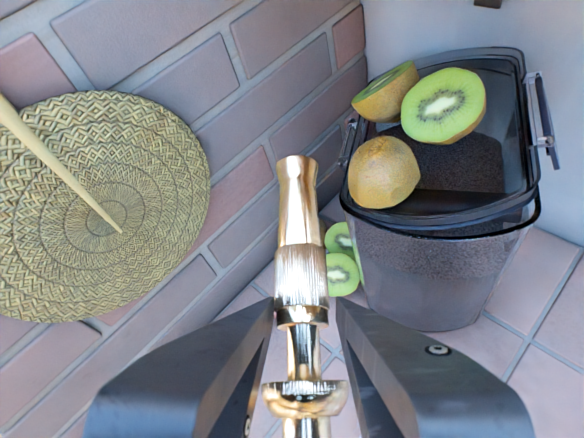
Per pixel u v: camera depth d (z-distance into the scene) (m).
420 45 0.426
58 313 0.317
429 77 0.282
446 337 0.426
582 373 0.380
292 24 0.375
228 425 0.101
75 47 0.251
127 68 0.281
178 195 0.352
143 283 0.369
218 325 0.106
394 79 0.298
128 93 0.279
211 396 0.073
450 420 0.064
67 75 0.258
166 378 0.074
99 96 0.263
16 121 0.234
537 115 0.388
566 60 0.336
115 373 0.418
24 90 0.243
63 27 0.242
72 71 0.259
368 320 0.111
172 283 0.419
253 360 0.118
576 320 0.409
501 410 0.065
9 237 0.263
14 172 0.247
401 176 0.265
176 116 0.314
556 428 0.357
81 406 0.404
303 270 0.138
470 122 0.261
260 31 0.351
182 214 0.366
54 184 0.268
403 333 0.099
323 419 0.121
